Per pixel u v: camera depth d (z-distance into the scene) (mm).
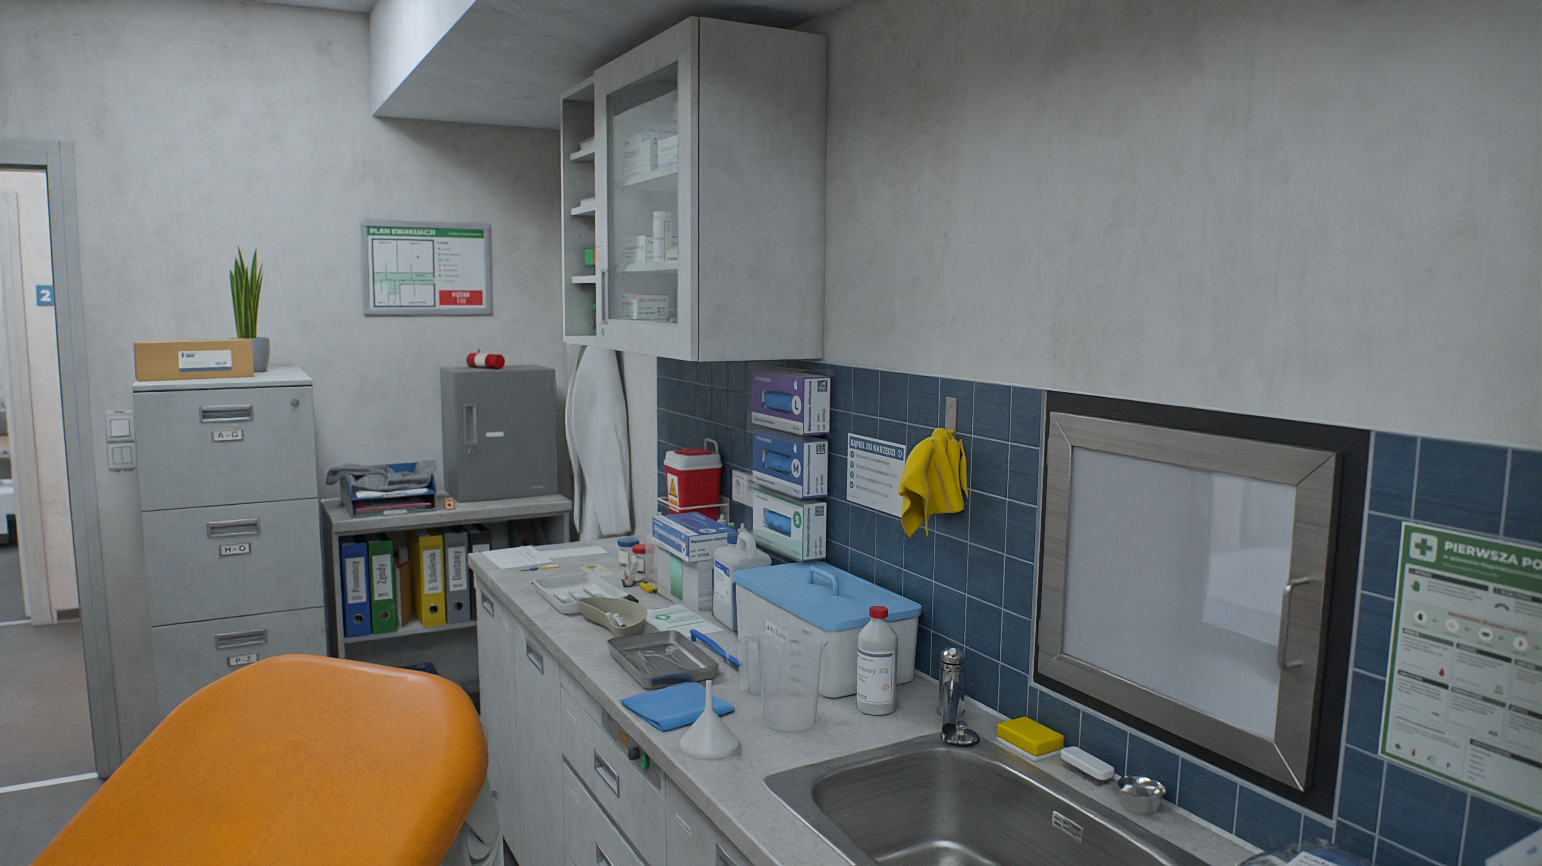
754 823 1453
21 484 4761
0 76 2989
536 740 2476
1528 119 1039
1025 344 1738
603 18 2273
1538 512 1047
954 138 1869
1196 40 1398
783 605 2015
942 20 1878
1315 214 1261
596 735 2059
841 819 1624
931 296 1956
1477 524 1103
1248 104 1334
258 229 3396
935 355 1956
